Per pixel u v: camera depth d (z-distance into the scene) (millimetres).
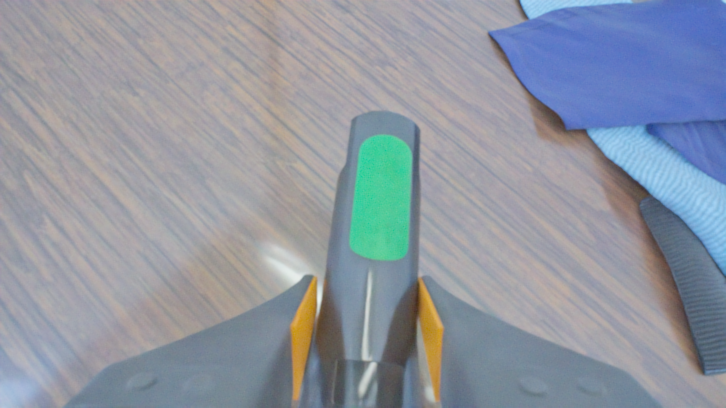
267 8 214
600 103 200
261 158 177
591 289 171
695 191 174
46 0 199
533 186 189
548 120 207
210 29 204
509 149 196
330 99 195
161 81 187
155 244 156
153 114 179
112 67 187
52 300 143
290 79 197
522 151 196
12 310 140
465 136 196
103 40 193
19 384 131
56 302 143
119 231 156
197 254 156
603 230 184
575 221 184
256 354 81
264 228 164
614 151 195
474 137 196
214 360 78
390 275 125
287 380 93
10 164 162
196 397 67
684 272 170
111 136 172
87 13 198
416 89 204
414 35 219
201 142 177
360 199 136
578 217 185
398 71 207
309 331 121
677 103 194
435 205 178
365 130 149
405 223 135
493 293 165
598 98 203
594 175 196
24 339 137
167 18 203
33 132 169
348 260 127
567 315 165
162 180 167
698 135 207
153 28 199
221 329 92
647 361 161
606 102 200
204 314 148
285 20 212
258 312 103
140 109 180
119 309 145
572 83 213
